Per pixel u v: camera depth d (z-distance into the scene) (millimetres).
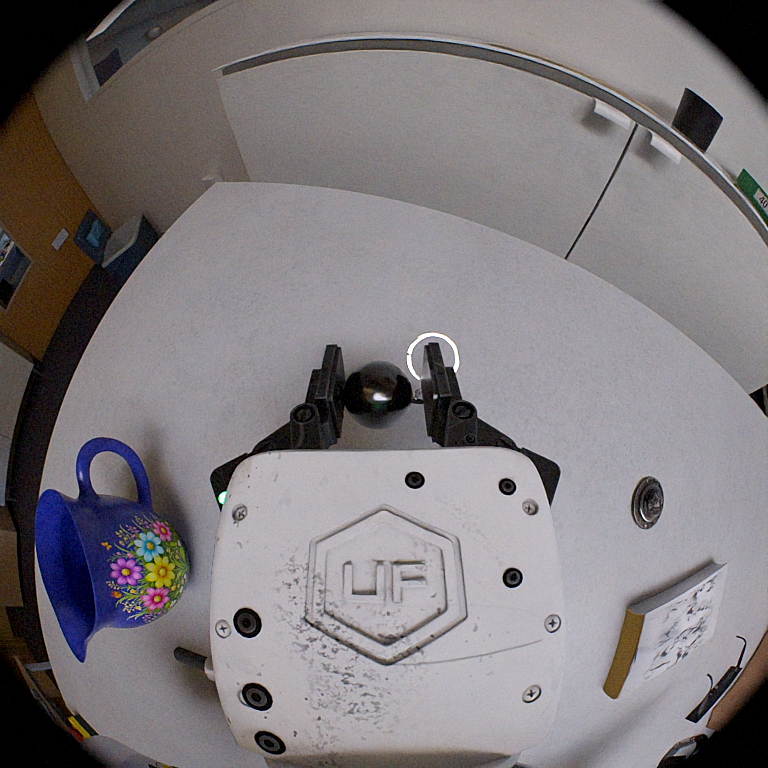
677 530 178
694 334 338
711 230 180
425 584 61
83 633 60
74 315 1226
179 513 196
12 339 762
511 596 57
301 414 119
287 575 62
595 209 286
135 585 102
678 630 115
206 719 114
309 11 213
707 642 104
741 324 238
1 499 546
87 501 108
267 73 224
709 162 108
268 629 51
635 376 233
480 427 120
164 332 254
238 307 260
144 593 105
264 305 259
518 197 333
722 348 307
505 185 324
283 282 268
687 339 250
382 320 251
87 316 1205
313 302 259
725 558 150
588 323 252
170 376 237
